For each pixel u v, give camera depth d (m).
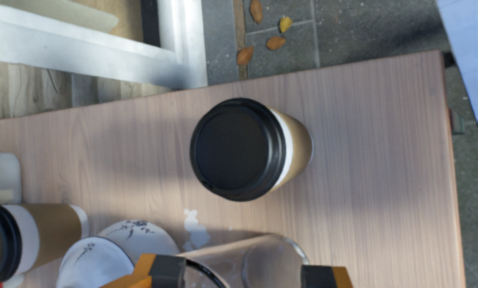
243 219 0.426
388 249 0.372
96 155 0.499
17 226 0.414
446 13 0.483
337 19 1.259
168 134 0.459
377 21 1.215
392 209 0.370
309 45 1.293
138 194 0.475
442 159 0.354
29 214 0.437
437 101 0.356
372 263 0.377
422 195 0.361
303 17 1.301
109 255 0.380
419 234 0.362
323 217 0.394
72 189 0.513
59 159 0.521
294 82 0.404
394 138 0.369
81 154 0.507
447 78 1.145
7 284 0.517
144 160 0.472
